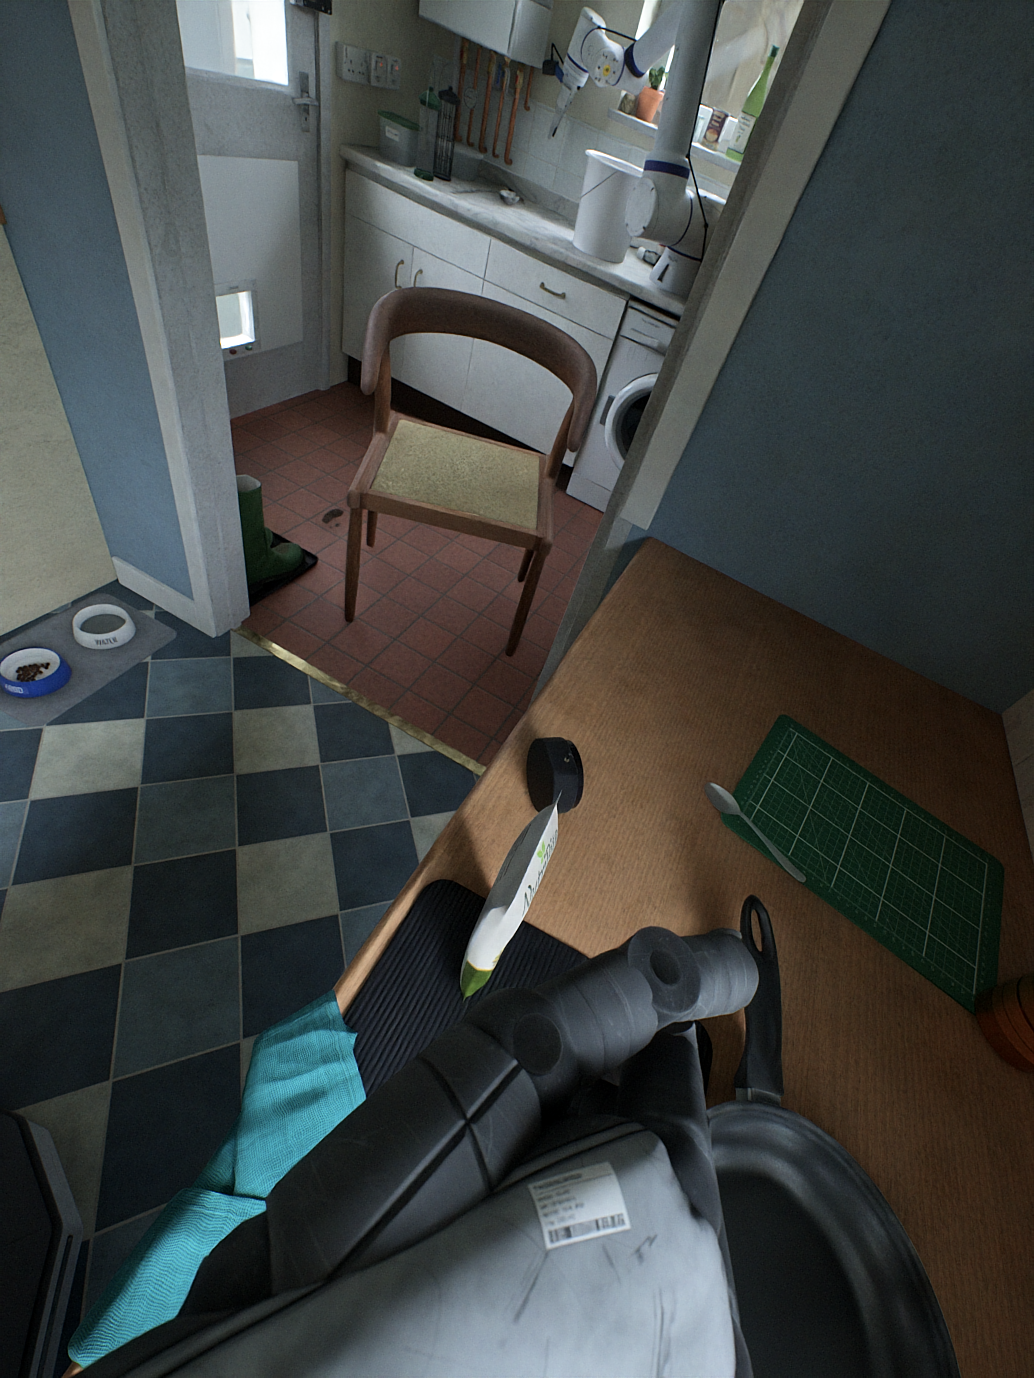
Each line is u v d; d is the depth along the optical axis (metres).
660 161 1.965
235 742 1.545
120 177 1.010
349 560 1.765
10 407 1.338
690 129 1.944
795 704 0.802
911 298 0.691
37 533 1.519
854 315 0.720
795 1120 0.425
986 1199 0.463
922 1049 0.527
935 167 0.628
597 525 2.765
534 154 2.615
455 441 1.898
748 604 0.937
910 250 0.669
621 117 2.414
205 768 1.477
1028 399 0.701
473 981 0.419
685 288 2.252
